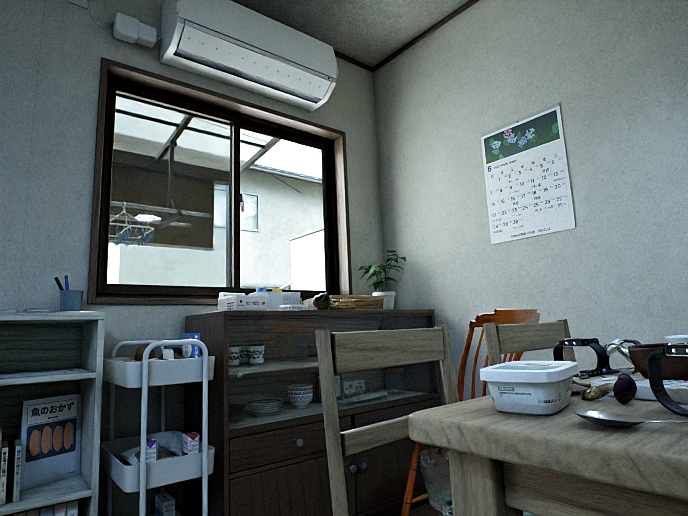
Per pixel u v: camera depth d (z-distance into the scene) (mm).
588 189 1710
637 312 1550
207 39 1835
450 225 2219
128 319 1677
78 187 1635
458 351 2129
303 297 2303
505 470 473
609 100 1670
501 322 1371
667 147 1511
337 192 2503
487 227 2052
